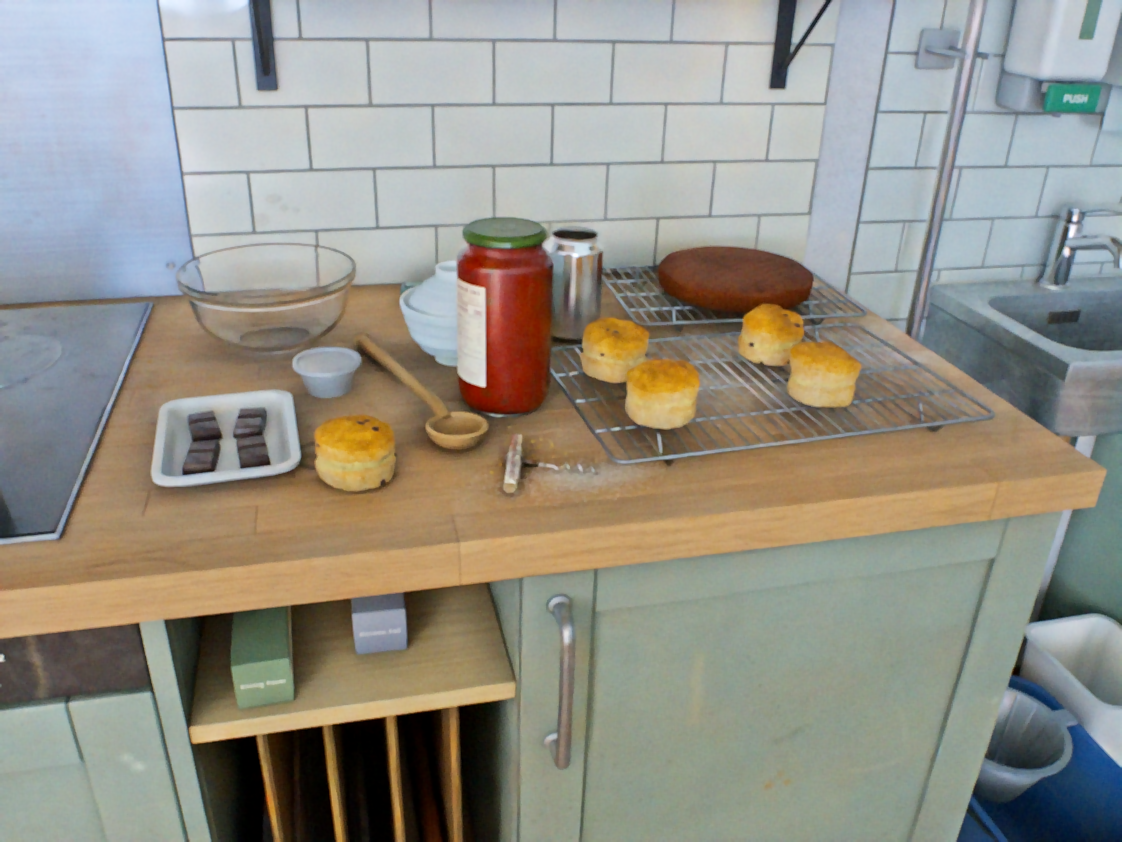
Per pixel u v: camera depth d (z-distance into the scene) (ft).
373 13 3.627
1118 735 4.986
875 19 4.154
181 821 2.711
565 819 3.090
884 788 3.471
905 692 3.252
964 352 4.618
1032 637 5.335
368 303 3.913
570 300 3.478
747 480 2.708
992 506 2.782
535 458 2.778
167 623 2.440
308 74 3.668
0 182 3.580
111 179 3.673
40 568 2.227
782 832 3.441
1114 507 5.519
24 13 3.352
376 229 4.008
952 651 3.215
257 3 3.228
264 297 3.941
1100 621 5.519
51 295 3.812
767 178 4.327
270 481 2.620
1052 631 5.469
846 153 4.411
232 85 3.619
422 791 3.439
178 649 2.555
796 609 2.943
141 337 3.516
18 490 2.503
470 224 2.875
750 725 3.134
